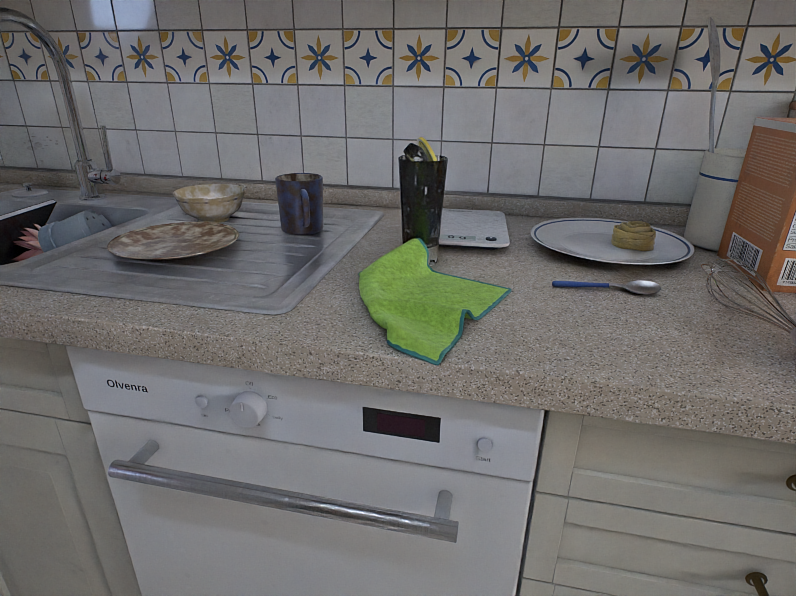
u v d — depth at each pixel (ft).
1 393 2.373
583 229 2.969
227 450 2.139
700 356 1.690
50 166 4.039
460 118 3.225
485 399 1.652
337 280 2.280
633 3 2.792
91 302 2.037
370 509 1.862
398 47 3.139
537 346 1.741
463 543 2.057
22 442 2.487
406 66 3.173
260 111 3.489
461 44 3.055
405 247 2.313
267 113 3.484
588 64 2.953
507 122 3.176
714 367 1.626
